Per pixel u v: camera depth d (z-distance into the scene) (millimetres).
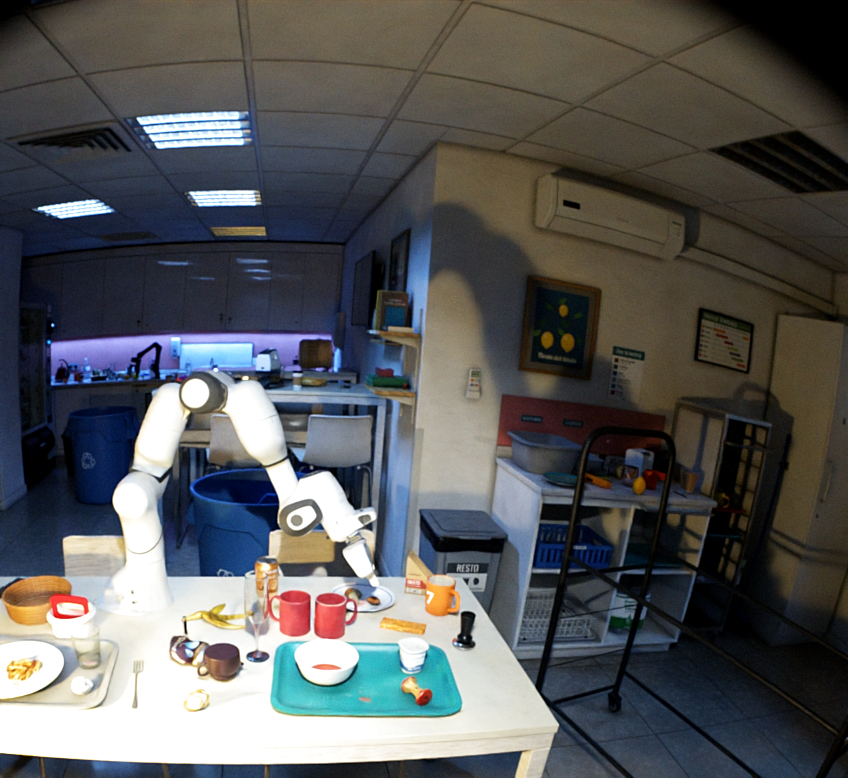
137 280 6093
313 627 1616
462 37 1238
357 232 5218
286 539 2103
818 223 2052
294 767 2160
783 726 2452
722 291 2837
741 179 1902
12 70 1155
